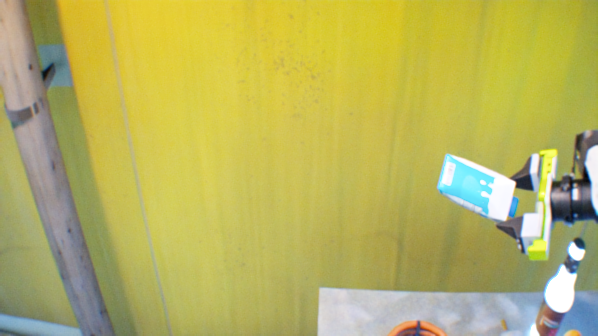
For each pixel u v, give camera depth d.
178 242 1.475
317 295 1.546
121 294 1.630
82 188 1.405
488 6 1.042
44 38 1.163
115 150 1.322
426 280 1.475
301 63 1.153
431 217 1.351
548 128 1.176
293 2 1.080
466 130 1.205
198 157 1.312
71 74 1.211
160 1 1.099
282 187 1.341
